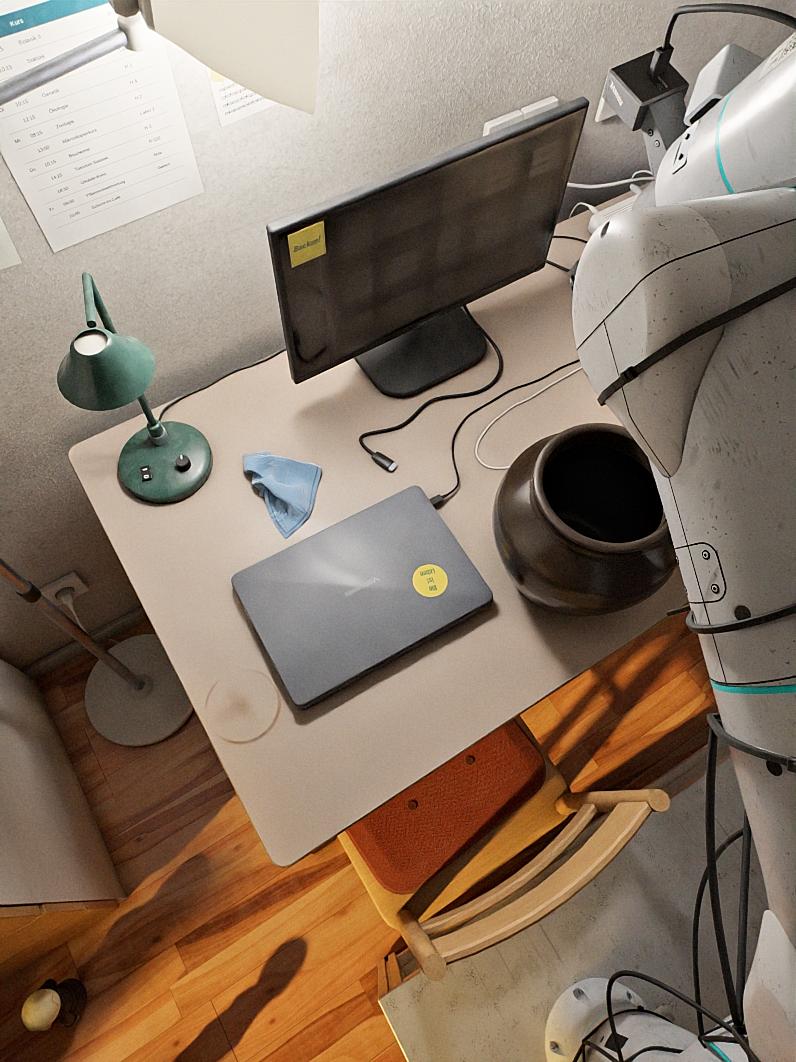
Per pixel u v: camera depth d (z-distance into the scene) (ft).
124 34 2.216
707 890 3.425
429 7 3.019
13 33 2.298
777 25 4.364
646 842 3.514
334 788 3.012
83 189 2.821
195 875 5.038
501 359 4.009
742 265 1.035
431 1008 3.194
